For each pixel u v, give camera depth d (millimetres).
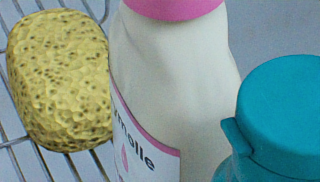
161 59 337
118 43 363
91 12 616
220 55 341
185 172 359
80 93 499
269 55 934
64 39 528
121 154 401
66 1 795
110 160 927
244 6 881
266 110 259
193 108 339
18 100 512
